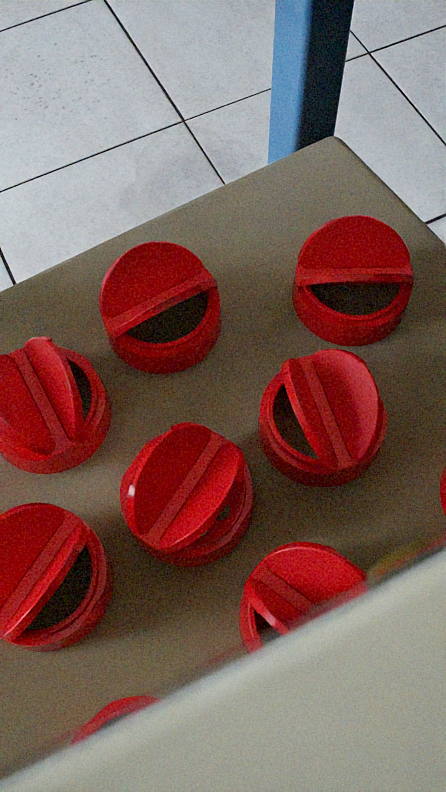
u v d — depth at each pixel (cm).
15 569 34.5
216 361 42.1
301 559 33.8
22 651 35.7
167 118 109.8
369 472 39.3
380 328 41.2
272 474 39.3
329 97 46.8
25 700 34.8
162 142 107.8
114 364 42.0
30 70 114.3
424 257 44.8
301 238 45.5
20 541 34.6
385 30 117.3
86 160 106.6
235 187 47.2
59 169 106.1
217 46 116.0
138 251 39.9
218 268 44.6
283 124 49.0
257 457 39.7
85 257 45.1
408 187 104.0
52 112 110.6
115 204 103.2
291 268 44.6
